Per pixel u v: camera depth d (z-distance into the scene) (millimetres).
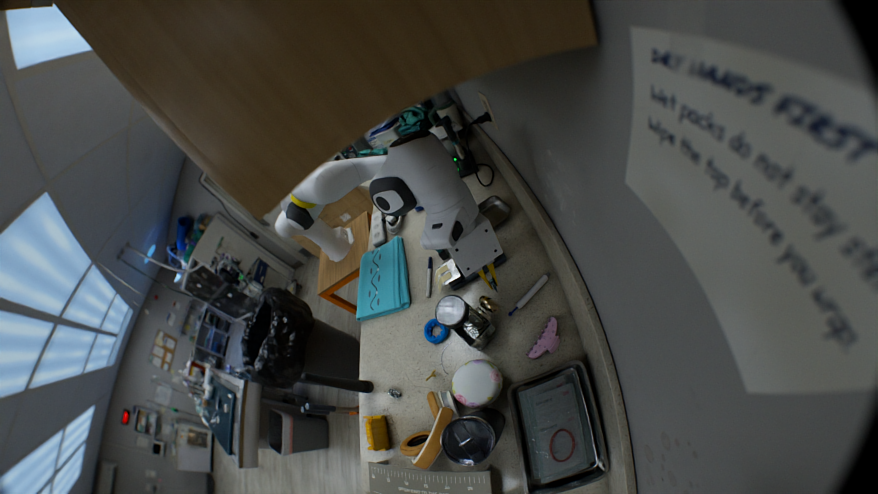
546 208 429
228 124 96
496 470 264
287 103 98
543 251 515
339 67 88
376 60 88
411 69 95
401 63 91
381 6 63
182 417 1669
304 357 1008
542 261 503
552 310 423
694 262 59
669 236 84
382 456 383
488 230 396
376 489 279
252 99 89
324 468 1096
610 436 164
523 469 222
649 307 122
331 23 66
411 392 476
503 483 236
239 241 2426
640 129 78
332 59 84
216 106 82
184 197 1830
